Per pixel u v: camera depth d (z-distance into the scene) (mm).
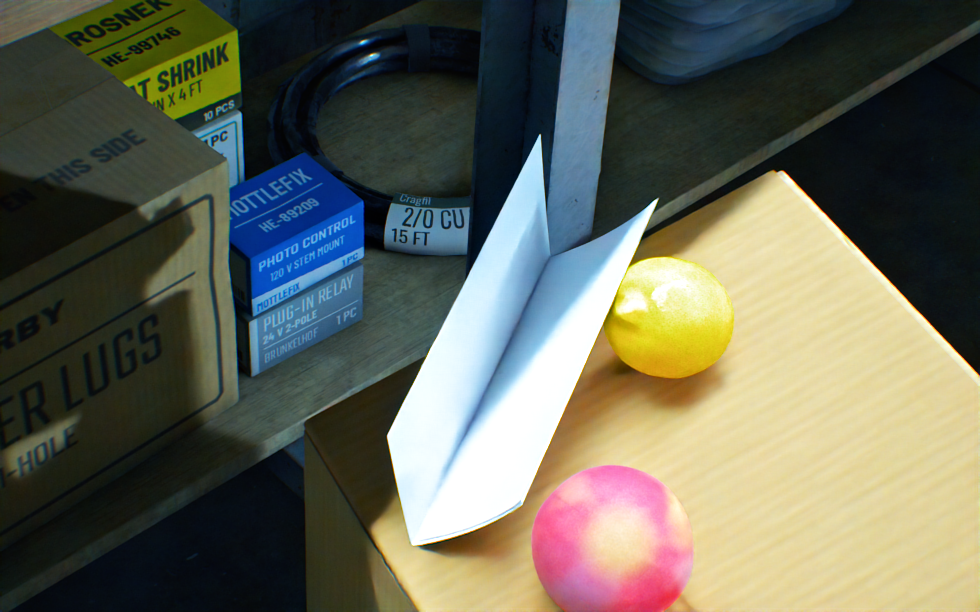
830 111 1755
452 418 951
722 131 1715
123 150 1269
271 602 1539
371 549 957
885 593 880
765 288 1006
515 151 1072
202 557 1569
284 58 1947
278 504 1617
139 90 1470
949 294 1869
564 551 848
